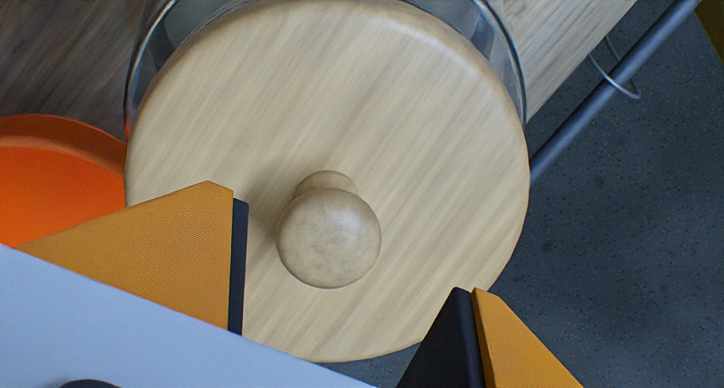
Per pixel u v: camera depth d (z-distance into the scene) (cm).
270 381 11.0
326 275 40.9
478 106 42.0
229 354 11.0
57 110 59.5
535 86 59.6
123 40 58.4
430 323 44.9
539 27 58.6
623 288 164.4
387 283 44.1
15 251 10.9
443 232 43.5
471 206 43.2
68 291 10.8
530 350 16.4
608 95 66.3
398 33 41.0
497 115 42.1
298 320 44.6
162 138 42.1
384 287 44.2
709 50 152.9
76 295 10.8
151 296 14.0
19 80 58.9
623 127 156.3
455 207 43.2
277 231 40.8
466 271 44.1
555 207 160.0
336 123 42.0
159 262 14.6
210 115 41.8
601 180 158.8
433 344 16.9
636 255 162.7
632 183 159.0
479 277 44.2
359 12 40.8
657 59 153.2
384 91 41.6
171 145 42.2
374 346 45.1
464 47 41.6
